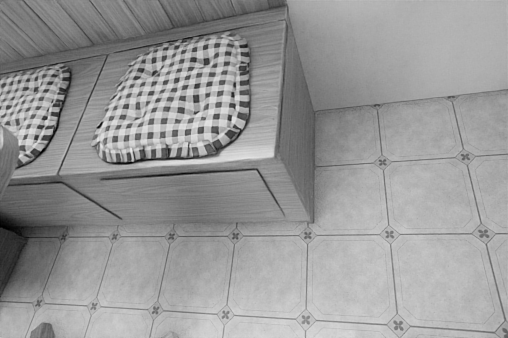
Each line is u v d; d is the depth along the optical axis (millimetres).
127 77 886
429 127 1099
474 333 808
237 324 971
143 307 1078
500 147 1003
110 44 1042
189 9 924
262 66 803
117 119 809
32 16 994
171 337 969
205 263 1091
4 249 1249
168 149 744
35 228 1376
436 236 934
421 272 901
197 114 758
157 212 1023
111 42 1046
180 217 1041
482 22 898
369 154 1113
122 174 841
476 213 933
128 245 1208
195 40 899
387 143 1114
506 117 1042
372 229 993
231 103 742
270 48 826
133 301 1098
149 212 1030
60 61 1077
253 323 960
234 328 968
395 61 1033
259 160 679
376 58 1030
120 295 1121
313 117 1205
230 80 770
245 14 921
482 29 915
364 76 1096
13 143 470
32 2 953
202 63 844
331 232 1024
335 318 907
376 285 917
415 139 1093
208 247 1116
